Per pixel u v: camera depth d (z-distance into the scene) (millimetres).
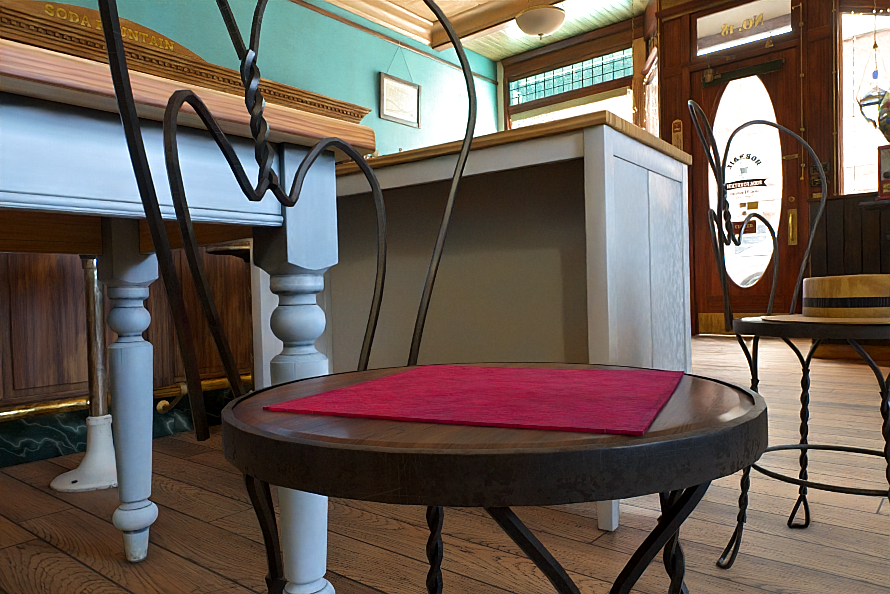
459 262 1948
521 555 1264
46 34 4483
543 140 1433
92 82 636
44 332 2185
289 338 883
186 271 2576
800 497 1337
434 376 510
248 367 2797
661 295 1647
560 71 8812
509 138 1466
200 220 770
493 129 9007
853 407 2661
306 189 873
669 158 1700
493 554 1273
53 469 2040
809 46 5948
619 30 7906
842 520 1412
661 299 1646
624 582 300
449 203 649
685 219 1807
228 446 355
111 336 2351
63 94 637
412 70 7711
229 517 1535
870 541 1297
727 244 1292
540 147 1438
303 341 892
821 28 5865
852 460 1879
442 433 306
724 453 302
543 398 393
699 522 1416
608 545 1302
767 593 1089
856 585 1113
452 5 7291
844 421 2401
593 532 1373
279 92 5921
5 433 2090
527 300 1810
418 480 273
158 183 734
